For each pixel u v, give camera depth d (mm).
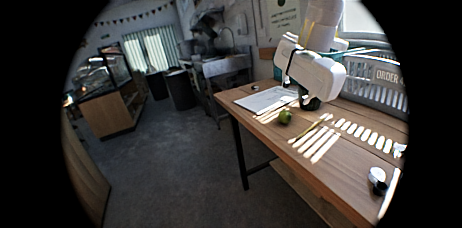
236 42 2165
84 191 1004
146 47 6144
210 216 1065
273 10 1297
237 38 2096
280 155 401
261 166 1193
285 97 680
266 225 948
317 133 418
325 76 300
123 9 5221
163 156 1808
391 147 312
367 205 219
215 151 1735
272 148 431
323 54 611
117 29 5436
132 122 2544
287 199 1086
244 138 1869
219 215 1063
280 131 458
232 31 1972
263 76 1835
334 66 290
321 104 571
